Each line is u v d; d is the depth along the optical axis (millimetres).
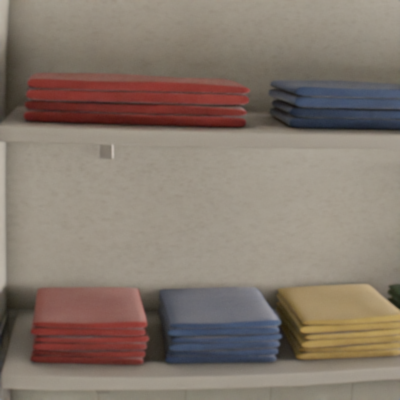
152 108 1067
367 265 1353
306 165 1324
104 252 1280
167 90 1069
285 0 1301
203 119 1073
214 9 1284
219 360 1098
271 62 1303
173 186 1291
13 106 1243
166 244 1295
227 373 1067
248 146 1042
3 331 1171
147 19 1268
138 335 1077
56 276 1270
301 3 1305
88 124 1052
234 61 1294
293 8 1304
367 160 1340
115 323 1071
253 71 1300
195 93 1076
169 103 1069
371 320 1129
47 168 1258
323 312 1152
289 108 1118
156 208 1289
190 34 1280
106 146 1053
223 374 1063
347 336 1123
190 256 1303
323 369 1089
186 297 1194
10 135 993
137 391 1301
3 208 1225
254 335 1105
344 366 1100
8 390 1235
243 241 1315
